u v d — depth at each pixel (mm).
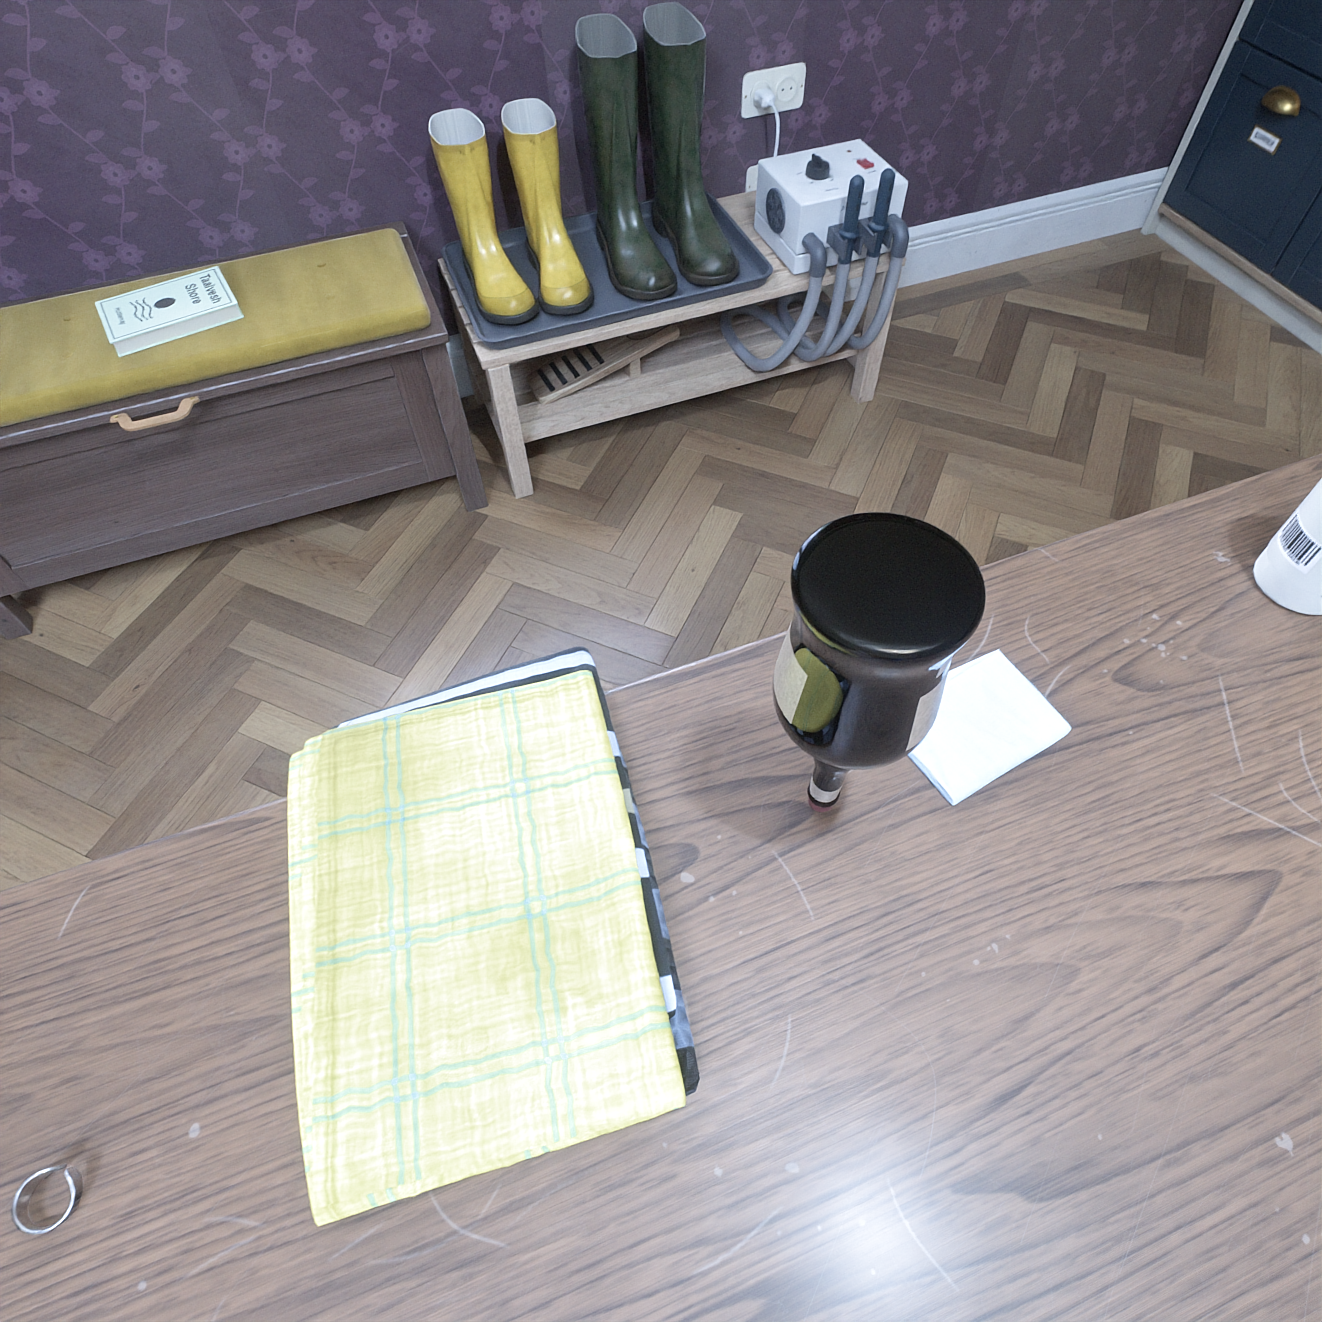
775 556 1692
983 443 1873
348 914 357
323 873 368
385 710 443
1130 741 420
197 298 1375
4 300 1516
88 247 1500
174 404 1348
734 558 1691
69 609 1643
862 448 1870
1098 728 424
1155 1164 317
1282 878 379
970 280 2240
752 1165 319
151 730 1484
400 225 1627
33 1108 334
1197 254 2256
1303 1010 347
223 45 1355
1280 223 2002
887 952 363
